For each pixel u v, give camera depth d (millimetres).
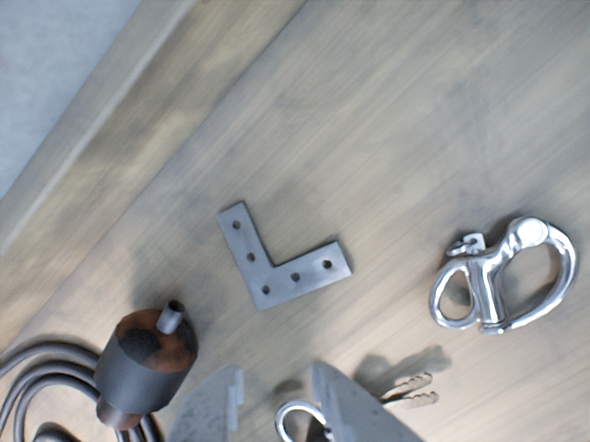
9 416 336
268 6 198
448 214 208
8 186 207
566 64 184
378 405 108
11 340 319
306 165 229
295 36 223
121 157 218
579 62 183
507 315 196
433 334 217
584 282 192
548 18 185
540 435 206
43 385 309
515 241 190
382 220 219
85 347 300
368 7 209
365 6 210
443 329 215
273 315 247
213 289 259
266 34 216
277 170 235
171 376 233
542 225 187
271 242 242
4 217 212
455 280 211
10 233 212
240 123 240
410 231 215
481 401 213
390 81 210
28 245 227
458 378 216
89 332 297
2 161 191
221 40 196
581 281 192
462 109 200
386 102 212
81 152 194
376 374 230
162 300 273
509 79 192
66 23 157
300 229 235
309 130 227
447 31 199
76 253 273
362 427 99
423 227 213
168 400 247
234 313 256
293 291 236
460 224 207
